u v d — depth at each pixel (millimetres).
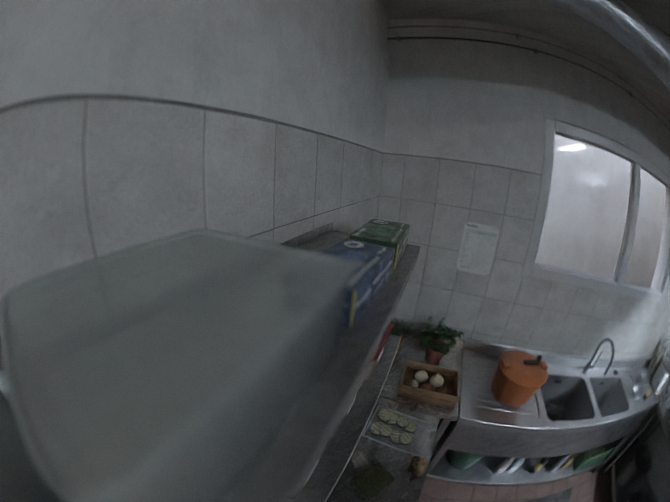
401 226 738
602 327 944
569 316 1079
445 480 1170
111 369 220
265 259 595
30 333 157
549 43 751
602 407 784
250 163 500
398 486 646
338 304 363
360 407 587
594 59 619
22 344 139
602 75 628
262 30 425
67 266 217
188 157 367
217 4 310
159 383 224
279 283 496
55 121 166
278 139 564
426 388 1075
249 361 284
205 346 299
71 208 215
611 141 744
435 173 1324
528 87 950
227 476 142
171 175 346
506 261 1236
